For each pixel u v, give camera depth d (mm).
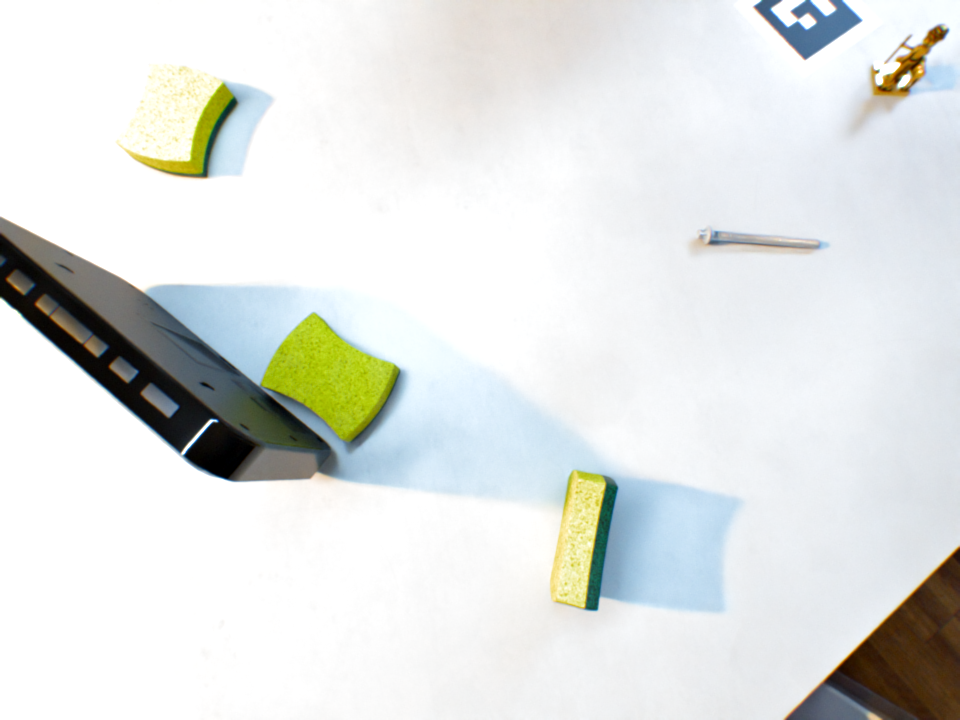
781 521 420
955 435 431
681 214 470
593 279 459
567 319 453
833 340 447
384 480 429
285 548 420
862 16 505
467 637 406
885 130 483
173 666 405
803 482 425
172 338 375
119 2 518
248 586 415
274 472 334
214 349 451
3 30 514
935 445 430
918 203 469
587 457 431
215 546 421
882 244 462
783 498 423
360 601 412
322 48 506
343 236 469
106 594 415
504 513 423
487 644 405
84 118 494
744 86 493
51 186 482
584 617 408
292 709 398
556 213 471
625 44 503
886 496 423
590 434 434
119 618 412
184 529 424
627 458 430
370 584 414
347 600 412
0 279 295
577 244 466
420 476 430
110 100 498
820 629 405
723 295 455
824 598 409
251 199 477
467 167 481
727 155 480
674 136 484
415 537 421
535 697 398
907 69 473
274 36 509
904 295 453
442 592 413
